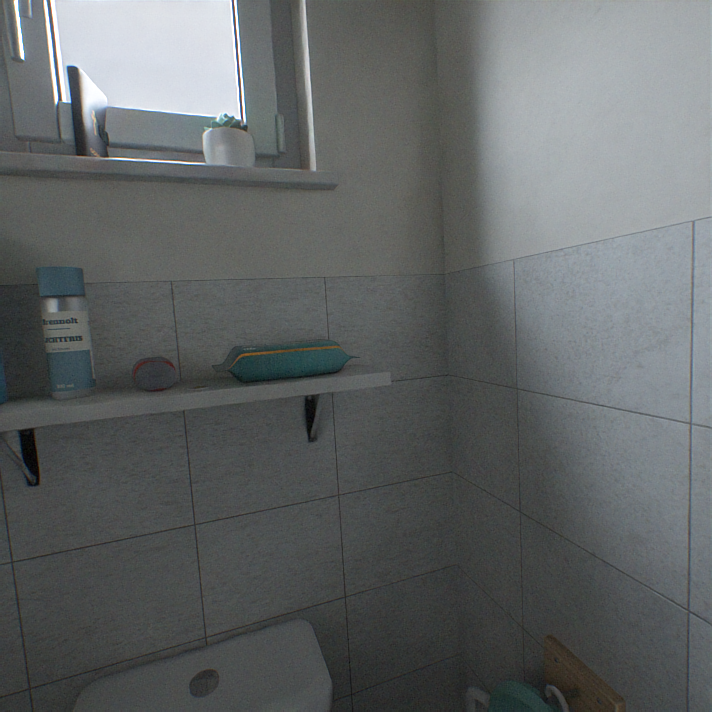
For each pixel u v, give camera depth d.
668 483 0.447
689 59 0.399
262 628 0.745
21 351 0.600
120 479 0.653
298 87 0.792
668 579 0.456
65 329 0.546
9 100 0.660
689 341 0.416
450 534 0.866
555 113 0.548
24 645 0.624
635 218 0.461
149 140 0.709
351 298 0.761
